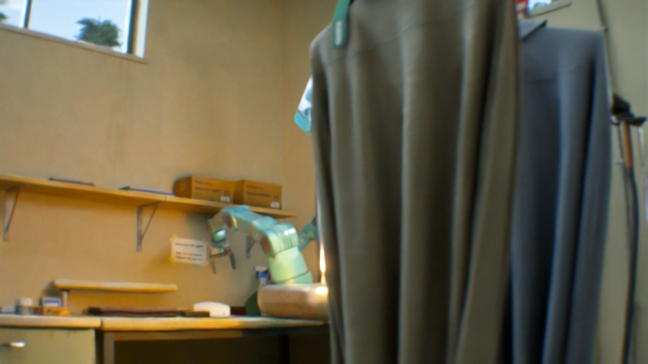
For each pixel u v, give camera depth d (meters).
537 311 1.109
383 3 1.010
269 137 3.639
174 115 3.198
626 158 1.717
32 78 2.666
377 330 0.912
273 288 2.197
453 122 0.897
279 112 3.723
